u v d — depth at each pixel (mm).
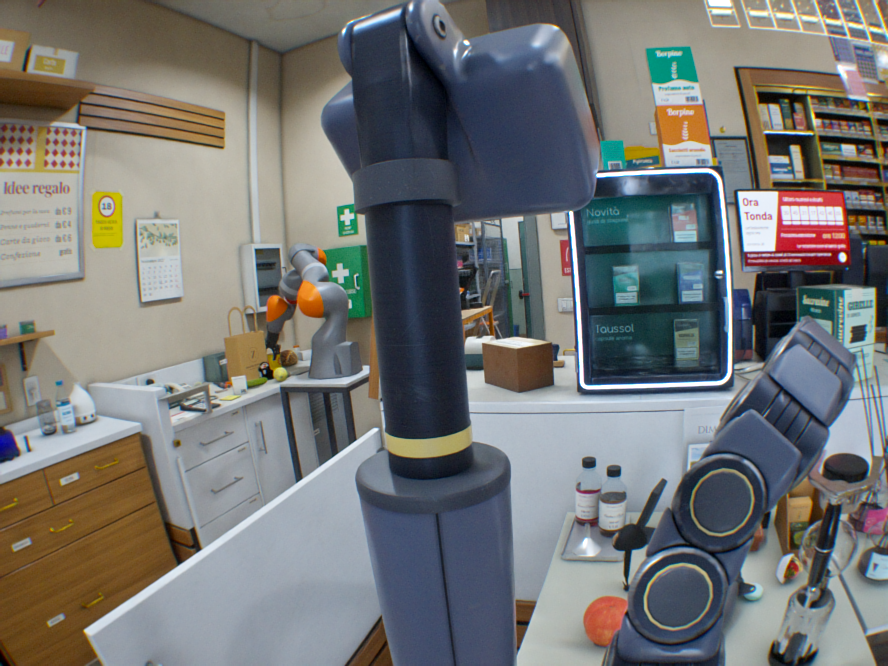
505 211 194
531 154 170
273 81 3142
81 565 1257
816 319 994
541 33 155
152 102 2134
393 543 150
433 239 149
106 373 1970
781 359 267
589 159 176
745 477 233
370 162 148
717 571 220
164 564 1644
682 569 226
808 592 421
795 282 1276
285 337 3357
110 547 1407
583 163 172
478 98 158
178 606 593
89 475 1381
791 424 238
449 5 2748
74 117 1679
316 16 2711
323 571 1004
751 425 246
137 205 2145
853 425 913
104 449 1465
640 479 1118
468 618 152
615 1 2416
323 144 3176
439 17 142
